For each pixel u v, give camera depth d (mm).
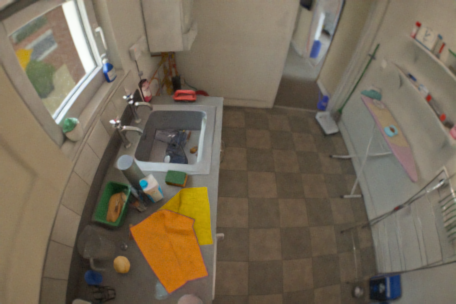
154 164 913
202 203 812
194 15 1549
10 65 278
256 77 2165
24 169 189
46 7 331
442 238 656
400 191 1245
